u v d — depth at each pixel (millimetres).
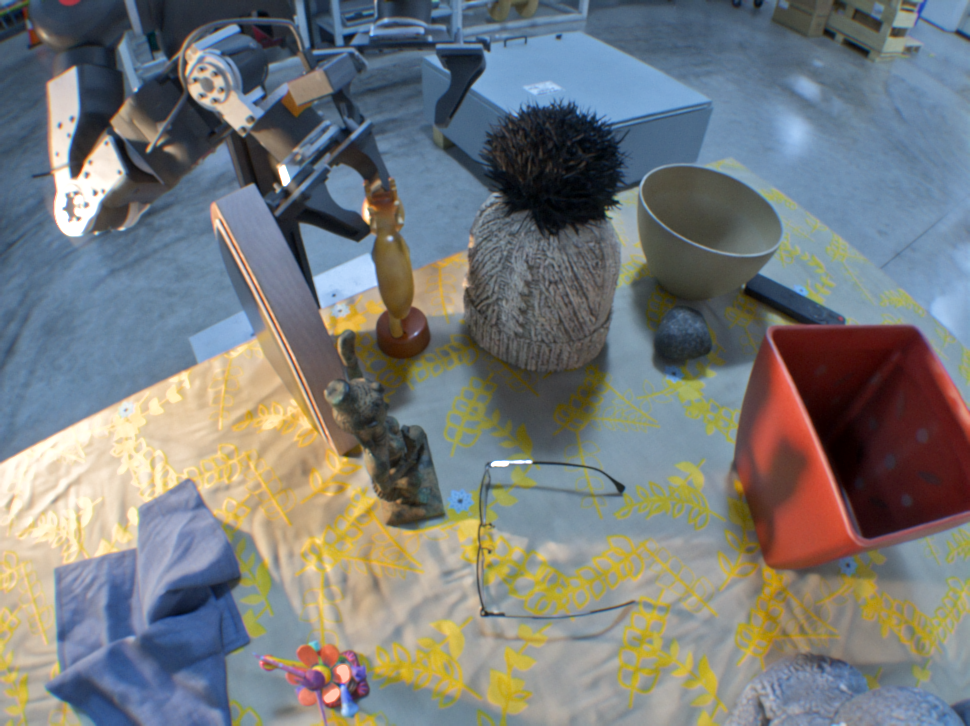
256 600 415
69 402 1463
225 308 1723
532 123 417
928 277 1998
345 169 2247
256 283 355
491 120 1902
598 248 473
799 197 2288
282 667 273
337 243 1933
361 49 462
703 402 556
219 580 406
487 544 458
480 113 1944
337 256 1888
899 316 656
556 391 560
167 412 526
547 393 558
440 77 2073
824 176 2447
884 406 450
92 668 335
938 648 379
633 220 746
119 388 1506
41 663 352
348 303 628
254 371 563
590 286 486
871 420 465
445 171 2241
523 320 520
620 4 4160
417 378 565
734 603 424
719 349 602
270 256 353
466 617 418
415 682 383
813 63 3696
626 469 506
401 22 435
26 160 2476
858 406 482
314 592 424
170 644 356
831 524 315
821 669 329
